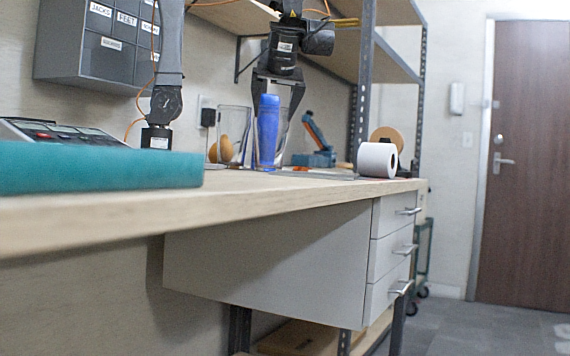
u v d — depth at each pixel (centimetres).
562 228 306.6
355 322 112.2
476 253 330.9
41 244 27.3
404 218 136.6
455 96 332.8
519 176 319.6
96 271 123.5
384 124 361.5
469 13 333.0
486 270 329.0
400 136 147.6
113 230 32.7
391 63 229.8
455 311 308.4
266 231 122.5
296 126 230.6
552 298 308.7
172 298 154.0
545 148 311.8
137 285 138.5
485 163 328.6
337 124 282.4
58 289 112.3
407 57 353.4
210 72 163.7
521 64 318.1
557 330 269.9
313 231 116.9
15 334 101.1
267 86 201.3
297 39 100.3
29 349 104.7
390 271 126.0
